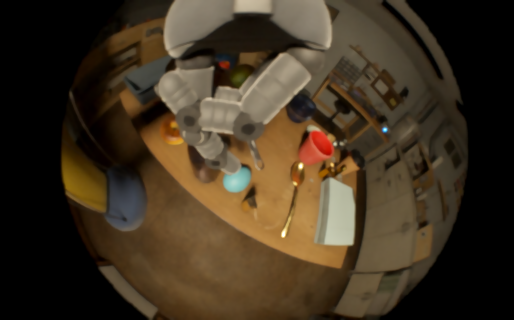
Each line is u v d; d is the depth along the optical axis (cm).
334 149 57.5
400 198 84.7
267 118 8.3
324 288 65.8
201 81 6.9
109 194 37.1
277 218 30.8
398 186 97.2
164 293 24.7
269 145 43.2
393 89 122.9
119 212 37.3
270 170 38.1
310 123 61.0
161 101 33.0
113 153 62.7
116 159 63.0
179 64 5.6
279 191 35.4
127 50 61.4
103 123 62.3
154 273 34.0
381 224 91.8
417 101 100.1
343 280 73.0
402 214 69.1
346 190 38.8
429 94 65.7
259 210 30.4
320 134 43.2
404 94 107.7
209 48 5.8
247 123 8.3
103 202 27.2
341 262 26.9
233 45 6.4
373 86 152.9
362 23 85.9
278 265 76.5
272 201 33.0
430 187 56.9
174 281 38.9
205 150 11.1
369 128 153.2
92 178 20.6
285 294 58.8
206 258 63.3
